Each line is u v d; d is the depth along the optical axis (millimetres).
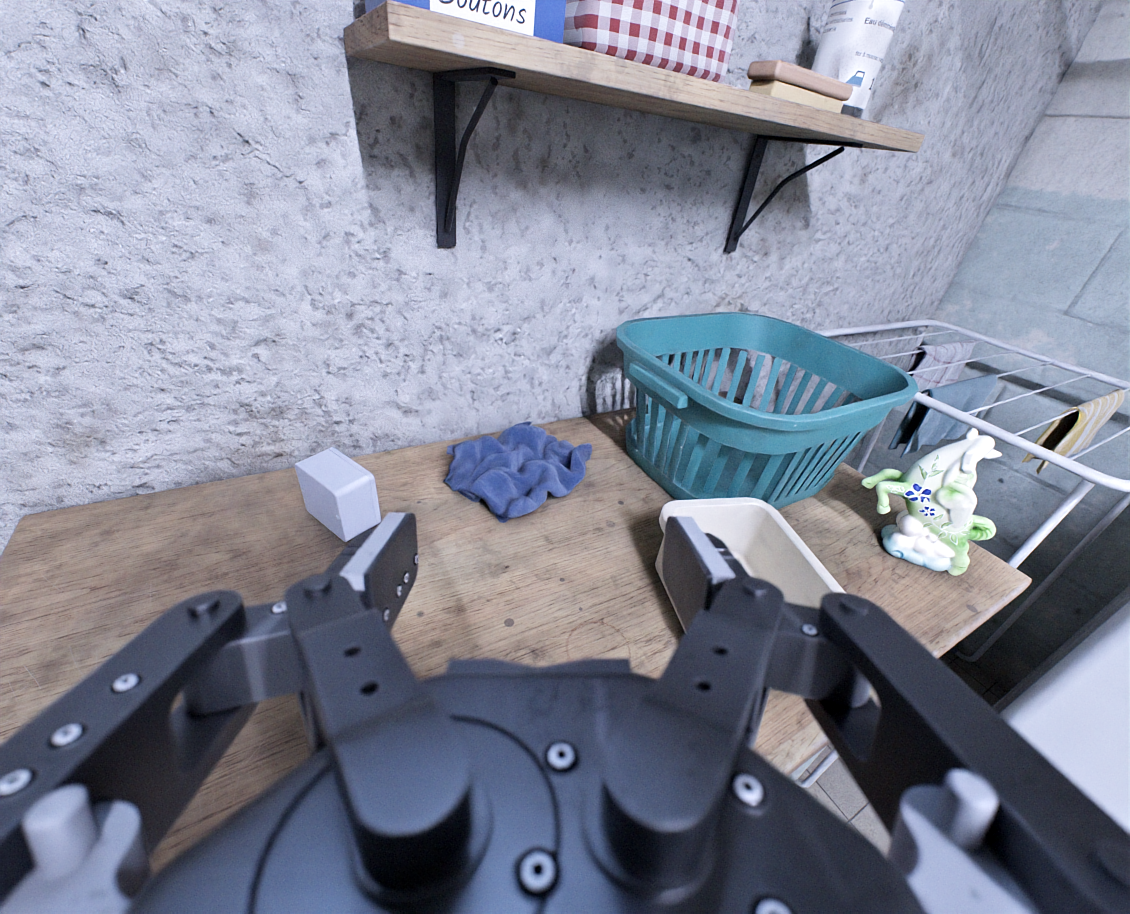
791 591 527
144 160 446
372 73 493
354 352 633
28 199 424
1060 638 1272
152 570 498
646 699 62
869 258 1085
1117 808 738
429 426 752
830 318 1137
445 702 71
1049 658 1096
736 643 77
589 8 436
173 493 595
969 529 614
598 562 584
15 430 503
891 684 77
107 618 449
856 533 693
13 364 476
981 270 1279
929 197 1074
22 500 538
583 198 676
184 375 552
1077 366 1079
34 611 446
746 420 542
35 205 428
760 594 99
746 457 622
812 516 715
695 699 65
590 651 480
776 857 52
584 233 705
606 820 51
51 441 523
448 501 645
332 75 478
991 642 1371
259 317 558
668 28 462
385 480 666
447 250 621
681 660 72
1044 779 61
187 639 80
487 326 705
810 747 427
